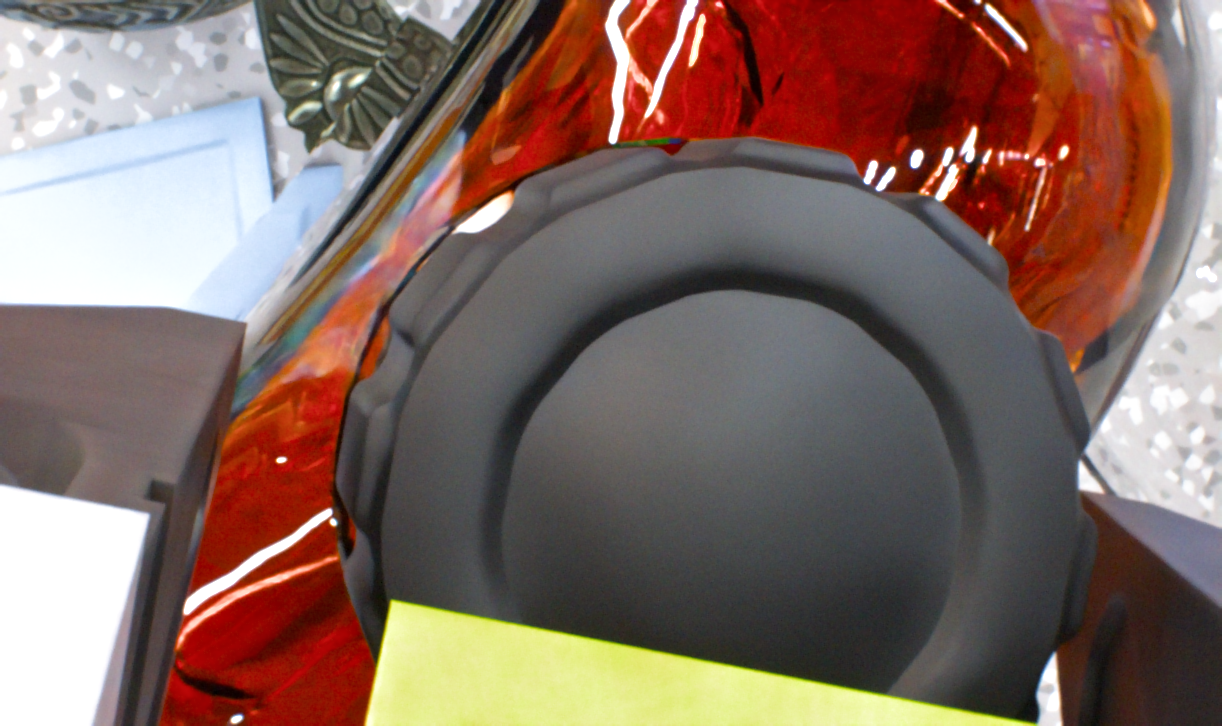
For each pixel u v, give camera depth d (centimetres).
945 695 14.4
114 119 52.4
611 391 14.2
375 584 14.2
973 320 14.3
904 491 14.3
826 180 14.3
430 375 14.1
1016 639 14.4
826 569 14.2
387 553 14.1
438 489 14.1
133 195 51.8
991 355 14.3
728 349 14.2
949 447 14.4
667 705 7.9
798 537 14.1
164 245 51.4
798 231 14.2
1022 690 14.5
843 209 14.3
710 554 14.1
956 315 14.3
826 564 14.2
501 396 14.1
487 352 14.1
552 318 14.1
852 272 14.3
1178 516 16.8
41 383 13.4
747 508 14.1
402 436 14.1
